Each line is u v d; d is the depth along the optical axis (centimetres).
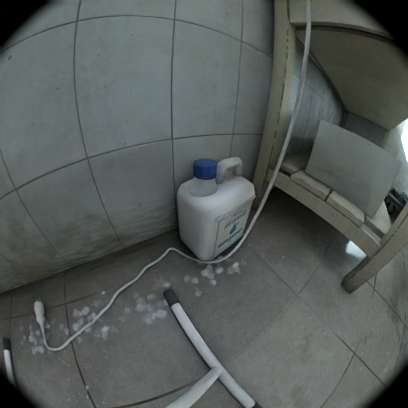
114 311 28.1
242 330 27.1
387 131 55.8
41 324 16.9
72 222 29.1
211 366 19.3
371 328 16.8
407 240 12.2
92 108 19.7
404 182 56.0
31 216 20.7
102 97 19.6
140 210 39.9
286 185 45.4
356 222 26.9
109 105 21.4
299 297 32.3
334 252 43.6
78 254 34.2
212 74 27.7
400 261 31.2
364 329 17.9
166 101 27.2
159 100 26.3
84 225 31.6
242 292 35.0
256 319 29.0
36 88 9.8
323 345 19.8
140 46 16.5
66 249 30.9
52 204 23.7
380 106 32.3
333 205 32.7
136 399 12.2
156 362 20.3
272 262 42.2
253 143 49.8
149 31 14.8
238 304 32.4
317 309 28.3
